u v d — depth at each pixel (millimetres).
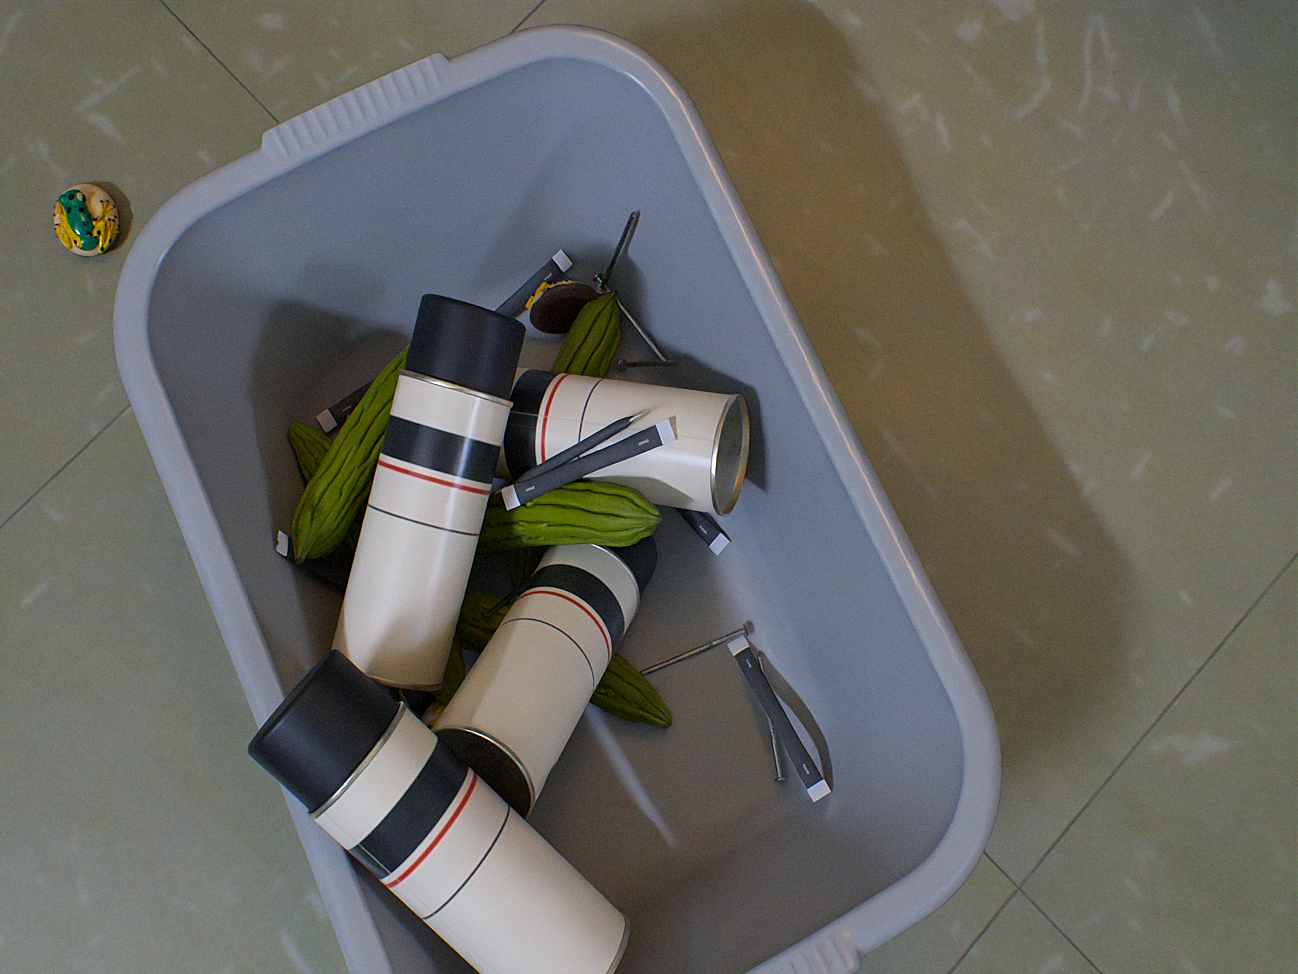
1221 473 864
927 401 874
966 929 807
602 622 743
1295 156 907
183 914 810
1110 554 853
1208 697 835
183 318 734
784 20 929
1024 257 894
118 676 838
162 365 711
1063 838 818
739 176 906
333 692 620
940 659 671
